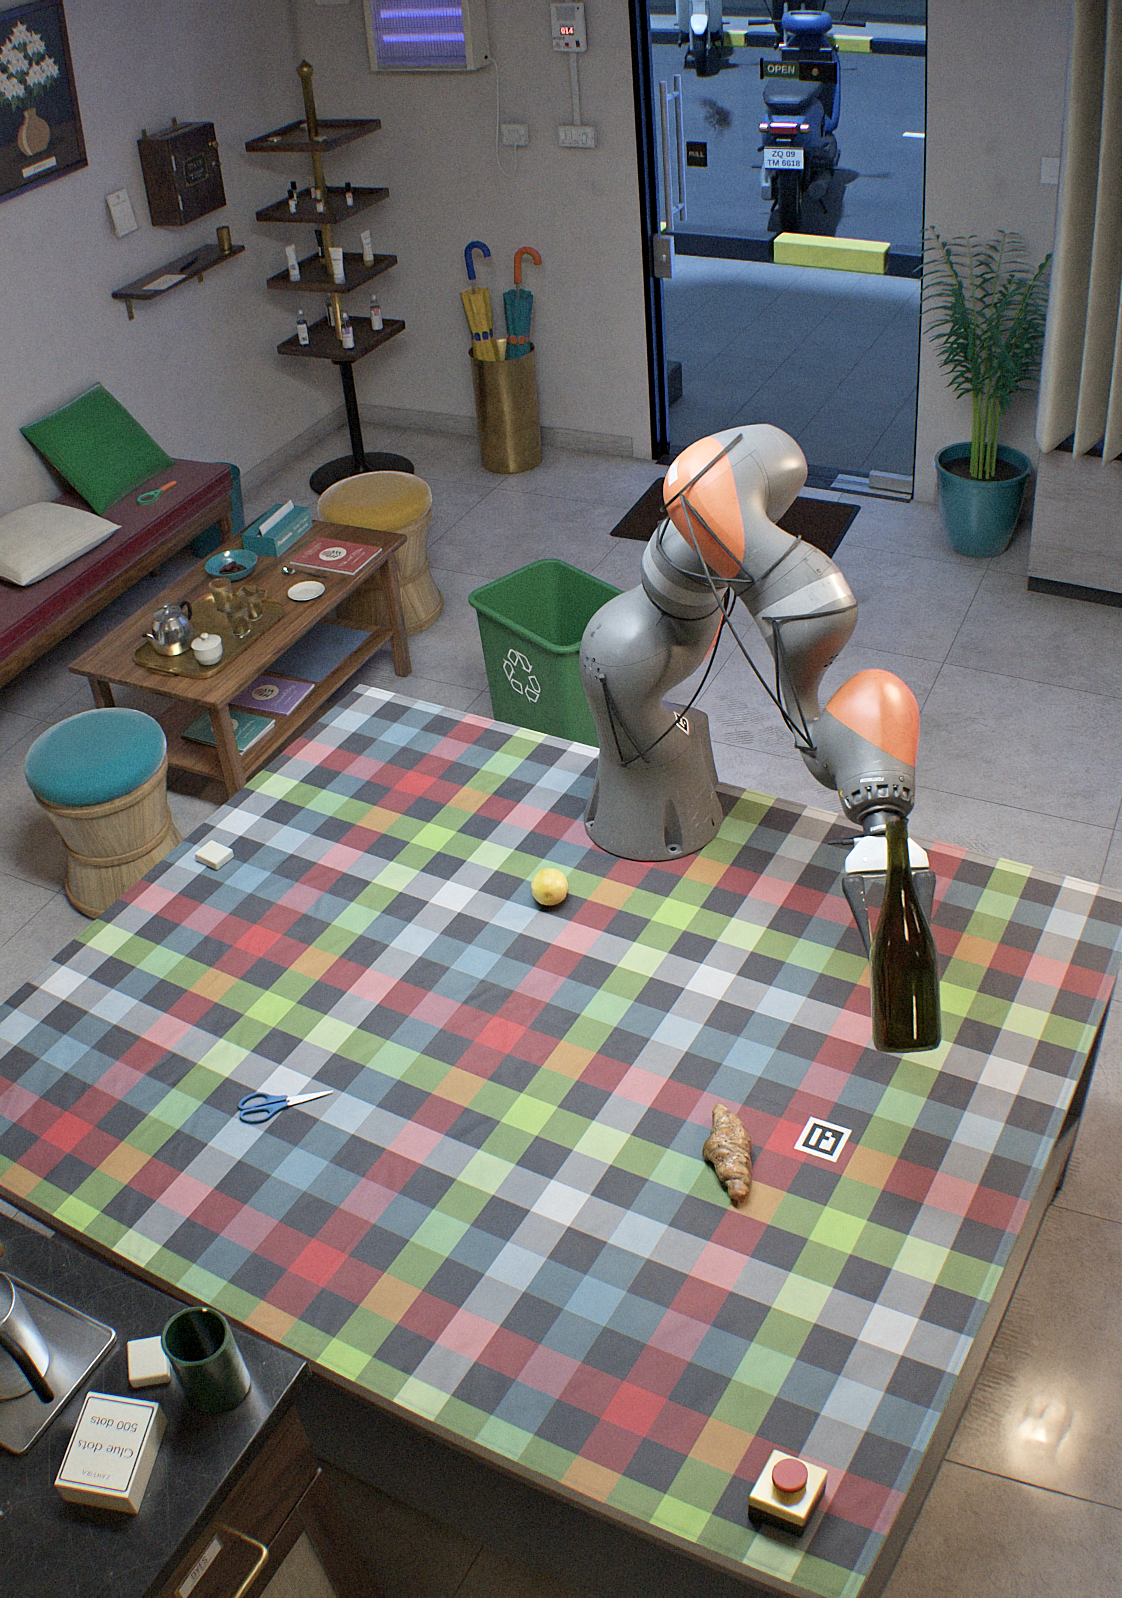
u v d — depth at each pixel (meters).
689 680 4.287
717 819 2.560
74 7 4.147
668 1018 2.215
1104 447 3.941
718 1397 1.688
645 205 4.943
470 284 5.435
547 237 5.181
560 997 2.269
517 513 5.233
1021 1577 2.102
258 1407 1.521
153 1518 1.409
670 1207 1.930
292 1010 2.285
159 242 4.786
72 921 3.616
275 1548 1.609
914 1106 2.033
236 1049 2.224
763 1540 1.527
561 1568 1.986
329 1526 1.733
